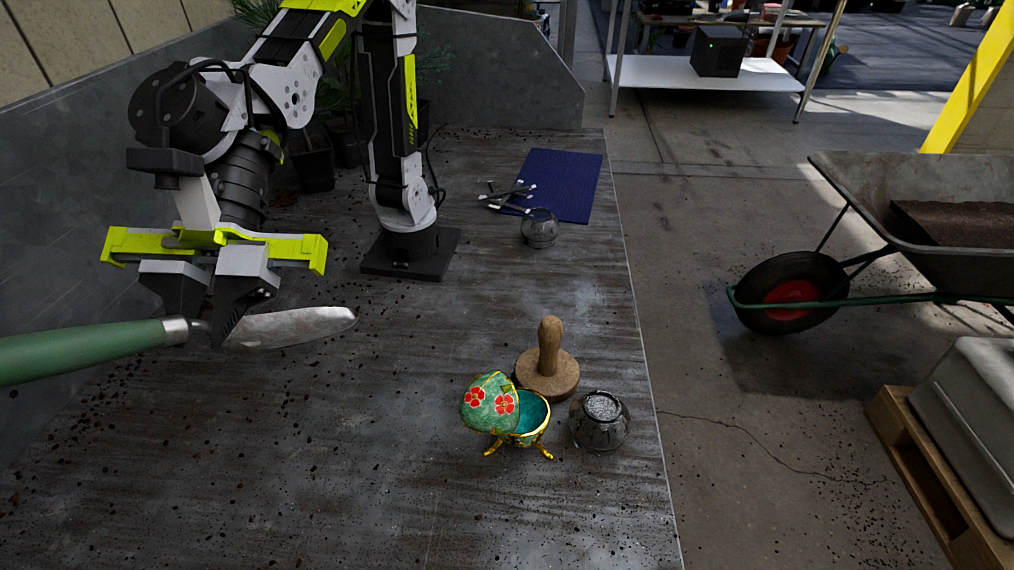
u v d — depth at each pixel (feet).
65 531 1.608
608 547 1.559
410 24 2.104
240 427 1.914
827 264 5.436
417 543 1.571
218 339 1.337
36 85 1.868
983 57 8.171
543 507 1.660
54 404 1.950
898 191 5.737
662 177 9.583
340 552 1.552
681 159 10.209
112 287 2.186
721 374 5.712
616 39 18.231
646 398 2.010
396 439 1.869
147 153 1.132
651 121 11.868
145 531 1.606
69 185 1.960
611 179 3.515
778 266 5.509
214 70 1.334
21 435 1.830
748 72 12.396
